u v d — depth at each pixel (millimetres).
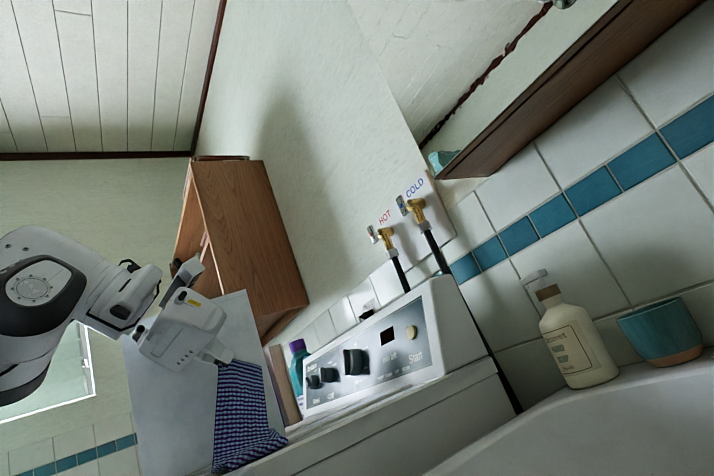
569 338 575
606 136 596
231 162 1647
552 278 695
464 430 616
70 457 1778
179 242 2048
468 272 850
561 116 646
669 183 540
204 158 1648
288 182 1546
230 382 588
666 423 468
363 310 1210
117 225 2324
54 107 2074
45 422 1797
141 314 539
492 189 774
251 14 1635
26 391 487
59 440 1787
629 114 568
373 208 1110
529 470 488
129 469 1850
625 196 585
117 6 1740
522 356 766
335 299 1356
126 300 484
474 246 828
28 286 439
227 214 1532
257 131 1742
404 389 690
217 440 541
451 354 671
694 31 498
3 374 435
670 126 530
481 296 829
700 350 495
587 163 623
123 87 2115
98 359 1992
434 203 896
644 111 554
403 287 973
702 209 514
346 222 1236
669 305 500
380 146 1050
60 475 1738
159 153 2633
